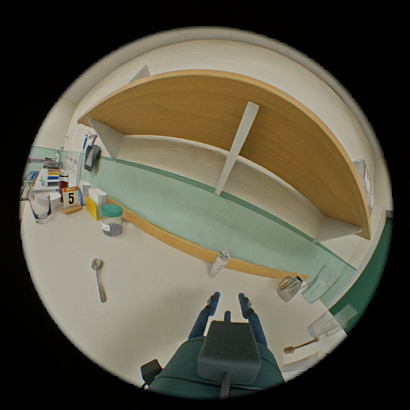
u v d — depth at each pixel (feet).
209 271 0.944
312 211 0.949
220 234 1.208
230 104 0.296
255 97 0.199
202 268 1.035
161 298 0.507
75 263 0.258
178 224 1.248
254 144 0.579
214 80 0.169
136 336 0.171
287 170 0.648
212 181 1.073
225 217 1.150
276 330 0.324
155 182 1.155
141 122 0.602
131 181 1.197
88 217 0.727
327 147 0.177
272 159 0.640
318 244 1.033
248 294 0.787
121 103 0.272
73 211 0.556
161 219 1.266
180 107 0.394
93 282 0.282
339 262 0.997
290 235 1.087
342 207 0.374
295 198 0.965
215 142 0.800
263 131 0.398
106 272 0.424
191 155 1.026
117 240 0.790
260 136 0.457
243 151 0.764
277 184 0.971
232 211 1.123
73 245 0.335
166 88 0.226
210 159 1.015
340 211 0.437
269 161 0.698
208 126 0.568
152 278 0.642
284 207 1.019
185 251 1.183
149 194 1.205
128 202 1.288
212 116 0.439
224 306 0.602
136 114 0.456
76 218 0.551
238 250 1.232
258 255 1.217
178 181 1.118
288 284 0.763
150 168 1.117
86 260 0.359
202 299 0.630
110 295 0.303
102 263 0.459
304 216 0.991
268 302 0.677
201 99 0.305
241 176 1.017
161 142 1.016
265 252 1.194
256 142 0.542
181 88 0.232
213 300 0.409
